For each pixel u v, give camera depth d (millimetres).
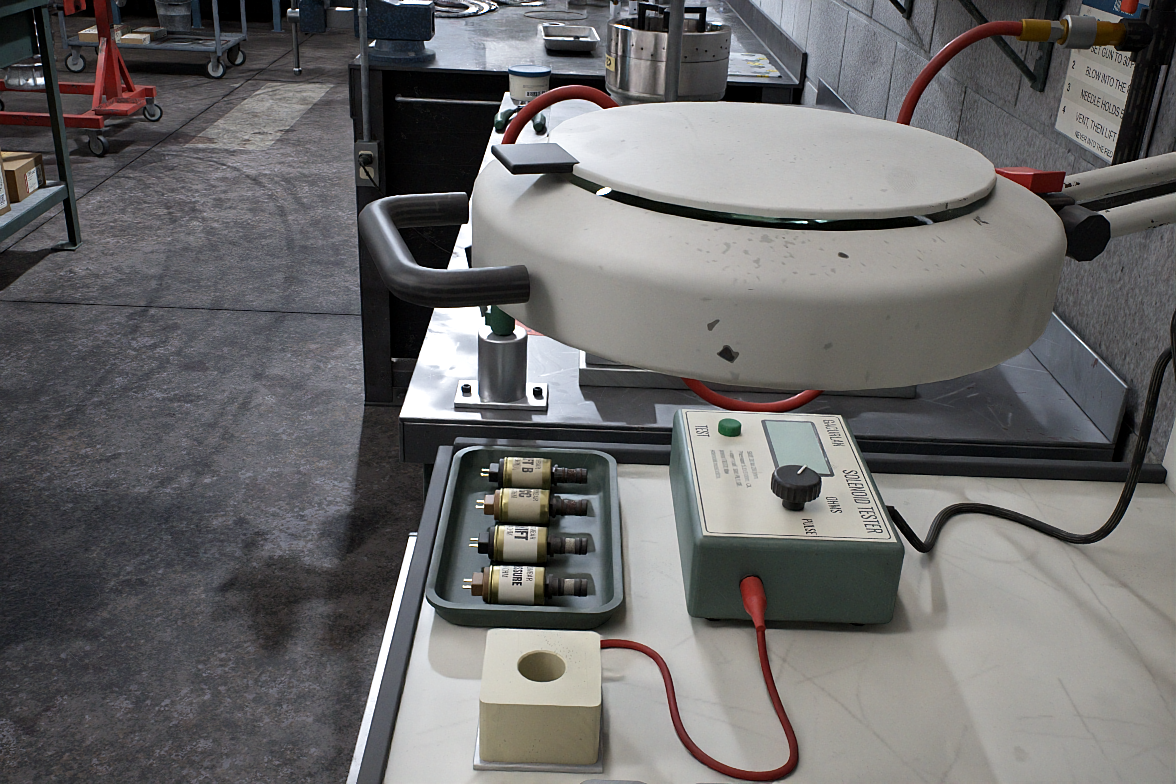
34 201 3898
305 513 2639
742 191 298
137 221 4511
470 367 1214
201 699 2062
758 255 283
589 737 656
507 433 1112
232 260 4154
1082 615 825
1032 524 927
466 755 672
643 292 284
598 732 658
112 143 5582
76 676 2103
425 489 1155
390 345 3084
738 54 3141
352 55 8076
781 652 772
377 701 704
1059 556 895
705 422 913
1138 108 1023
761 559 765
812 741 696
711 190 298
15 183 3854
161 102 6448
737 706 721
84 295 3786
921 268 284
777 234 289
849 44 2344
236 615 2286
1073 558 893
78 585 2352
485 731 654
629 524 909
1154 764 691
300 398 3171
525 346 1119
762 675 750
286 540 2535
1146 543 918
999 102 1509
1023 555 894
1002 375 1257
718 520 781
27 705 2028
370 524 2609
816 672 755
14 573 2380
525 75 2440
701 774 667
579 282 294
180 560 2448
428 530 879
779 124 363
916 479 996
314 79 7238
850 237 289
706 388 1133
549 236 300
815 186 303
